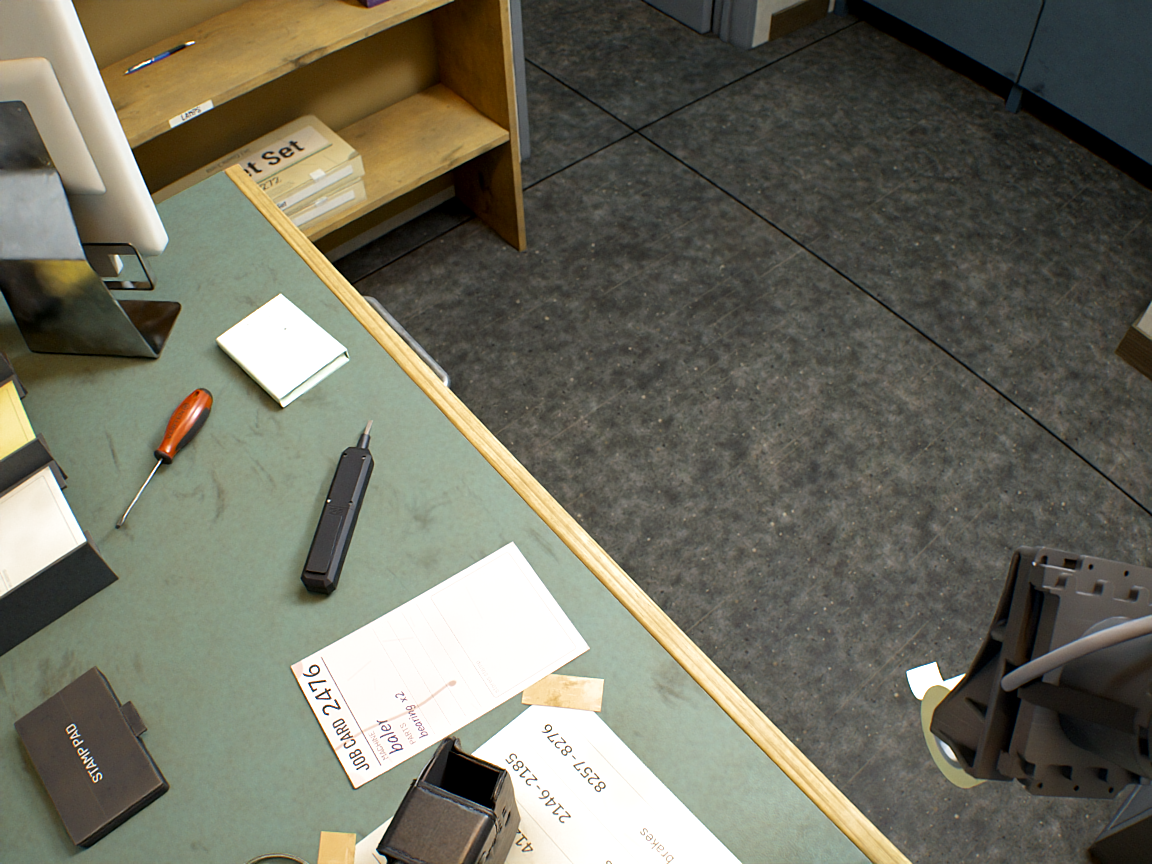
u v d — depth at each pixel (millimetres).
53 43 611
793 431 1923
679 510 1817
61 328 807
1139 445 1868
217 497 741
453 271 2236
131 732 603
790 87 2680
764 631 1656
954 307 2125
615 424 1947
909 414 1940
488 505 730
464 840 441
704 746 609
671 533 1787
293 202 1756
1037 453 1867
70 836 556
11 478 712
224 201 969
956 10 2543
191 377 819
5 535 685
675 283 2190
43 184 704
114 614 677
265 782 599
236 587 691
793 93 2661
